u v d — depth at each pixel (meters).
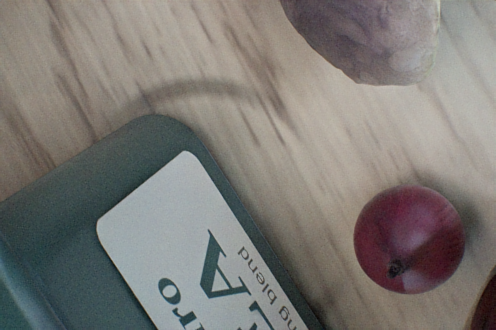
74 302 0.200
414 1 0.202
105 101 0.277
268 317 0.253
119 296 0.212
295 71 0.260
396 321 0.272
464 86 0.249
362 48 0.214
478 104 0.249
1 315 0.192
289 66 0.260
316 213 0.269
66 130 0.283
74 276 0.204
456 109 0.251
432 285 0.245
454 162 0.255
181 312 0.226
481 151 0.252
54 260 0.201
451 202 0.258
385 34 0.207
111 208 0.223
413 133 0.256
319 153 0.264
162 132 0.257
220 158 0.272
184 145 0.259
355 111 0.258
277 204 0.272
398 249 0.238
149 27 0.268
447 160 0.255
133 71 0.272
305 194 0.269
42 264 0.198
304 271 0.275
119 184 0.231
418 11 0.203
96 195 0.223
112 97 0.276
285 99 0.263
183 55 0.267
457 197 0.257
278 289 0.262
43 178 0.247
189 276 0.234
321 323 0.278
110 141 0.249
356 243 0.248
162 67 0.270
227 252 0.251
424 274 0.241
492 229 0.257
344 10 0.211
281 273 0.268
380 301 0.271
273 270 0.265
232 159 0.272
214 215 0.254
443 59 0.248
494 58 0.245
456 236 0.242
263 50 0.261
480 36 0.244
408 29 0.205
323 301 0.276
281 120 0.265
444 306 0.267
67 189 0.221
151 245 0.228
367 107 0.257
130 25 0.269
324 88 0.259
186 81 0.269
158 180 0.242
